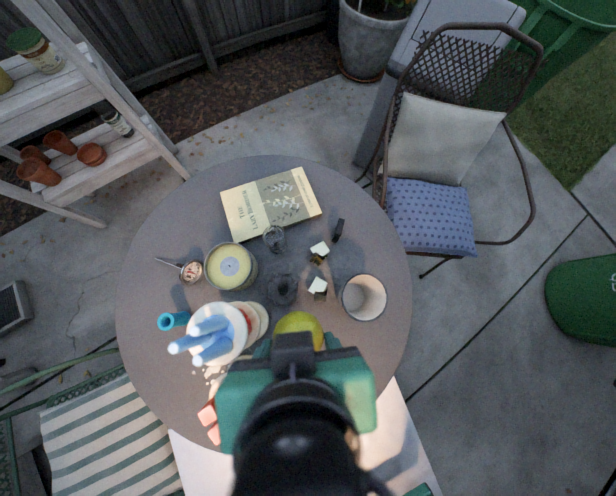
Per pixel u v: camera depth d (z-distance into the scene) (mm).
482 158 1428
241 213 425
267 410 93
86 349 929
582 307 985
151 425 485
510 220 1308
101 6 917
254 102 1408
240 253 370
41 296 975
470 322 1111
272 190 443
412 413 972
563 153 1557
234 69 1486
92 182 852
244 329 238
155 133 915
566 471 935
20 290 947
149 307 380
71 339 937
